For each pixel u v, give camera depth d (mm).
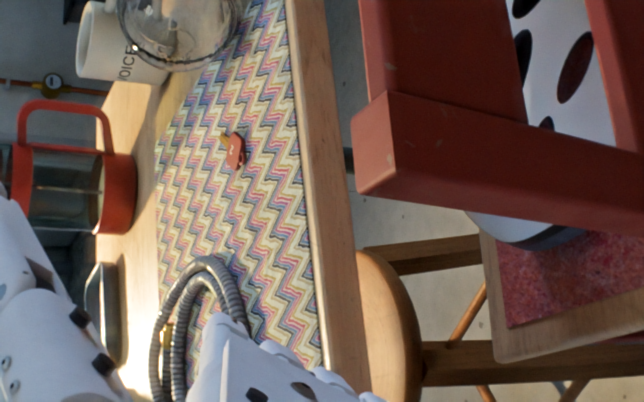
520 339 754
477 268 1536
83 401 121
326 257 511
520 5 609
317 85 561
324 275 506
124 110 1031
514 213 325
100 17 800
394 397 943
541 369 985
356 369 490
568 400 1062
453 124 292
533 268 744
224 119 682
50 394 121
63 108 905
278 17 598
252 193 613
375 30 300
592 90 583
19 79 3154
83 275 4951
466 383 965
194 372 701
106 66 814
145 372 847
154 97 900
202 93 742
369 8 305
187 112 778
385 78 292
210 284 644
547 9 587
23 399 124
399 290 968
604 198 332
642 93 391
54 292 156
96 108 921
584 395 1254
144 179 908
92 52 798
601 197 331
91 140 3204
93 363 130
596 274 672
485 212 321
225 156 672
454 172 285
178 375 716
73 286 5243
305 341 514
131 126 987
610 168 341
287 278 545
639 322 627
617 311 649
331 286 505
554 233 654
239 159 633
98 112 924
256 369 169
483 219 668
